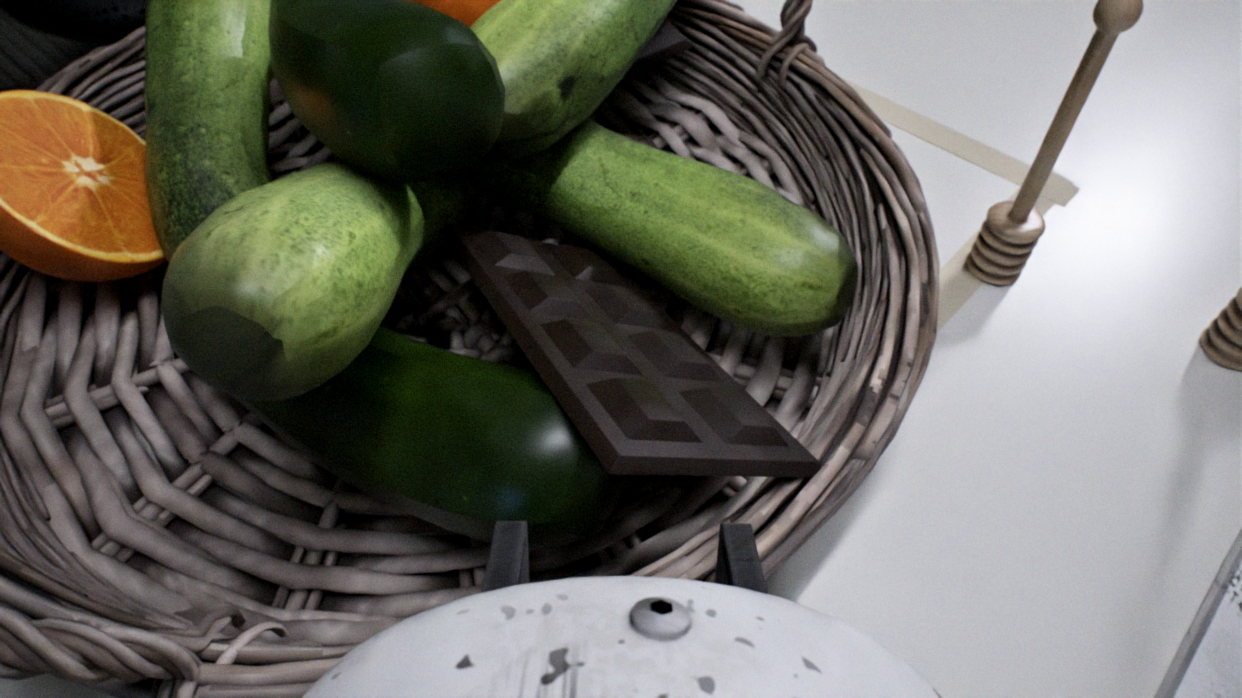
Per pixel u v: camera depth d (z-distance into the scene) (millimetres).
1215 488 257
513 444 189
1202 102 384
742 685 68
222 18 302
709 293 255
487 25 253
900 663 81
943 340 294
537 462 187
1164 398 278
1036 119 375
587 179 280
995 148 362
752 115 352
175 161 273
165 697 173
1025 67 401
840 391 239
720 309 257
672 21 362
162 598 226
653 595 78
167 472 255
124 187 290
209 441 262
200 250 157
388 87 191
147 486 245
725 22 347
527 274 240
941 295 307
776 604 81
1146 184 347
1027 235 291
